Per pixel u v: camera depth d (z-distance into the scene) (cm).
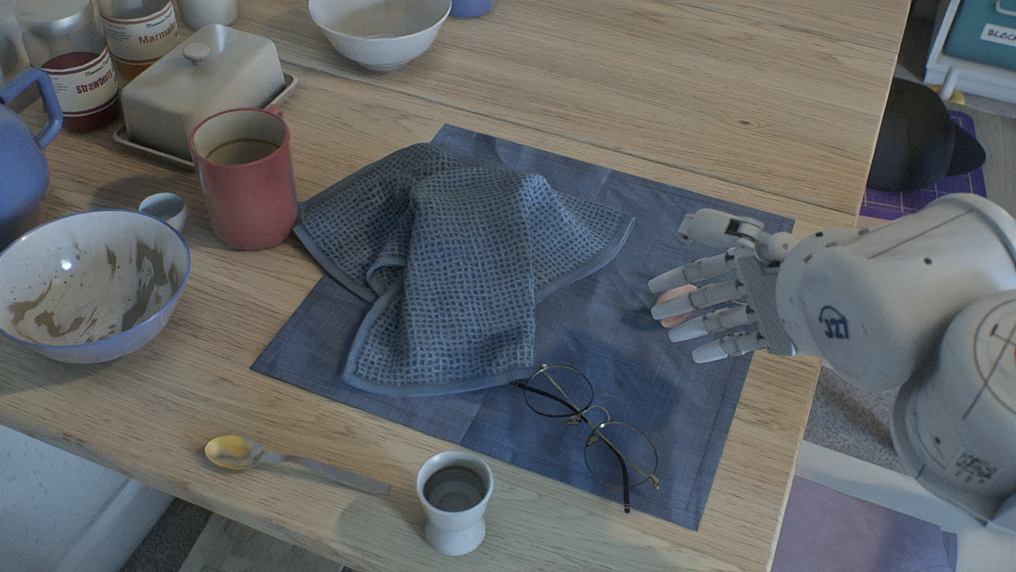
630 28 113.5
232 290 81.7
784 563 89.0
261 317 79.7
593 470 70.1
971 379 43.4
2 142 78.3
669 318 80.3
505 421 72.9
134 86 91.1
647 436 72.4
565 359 77.4
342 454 70.6
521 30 112.4
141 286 79.7
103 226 79.1
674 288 78.2
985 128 152.4
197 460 69.8
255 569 143.3
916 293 47.0
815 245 56.6
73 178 91.2
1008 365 43.5
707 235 62.4
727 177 94.6
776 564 88.8
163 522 149.7
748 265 64.1
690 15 116.1
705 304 72.0
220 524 148.3
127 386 74.3
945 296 47.3
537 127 99.3
